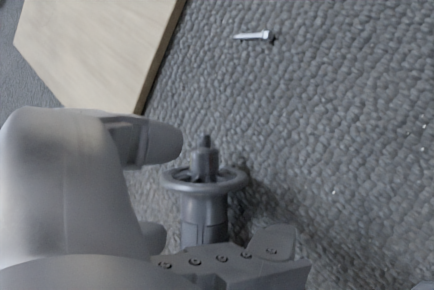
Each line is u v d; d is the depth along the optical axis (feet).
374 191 0.704
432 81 0.625
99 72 1.211
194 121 1.004
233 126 0.923
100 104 1.211
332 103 0.756
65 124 0.308
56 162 0.244
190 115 1.010
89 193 0.235
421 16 0.627
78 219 0.213
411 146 0.656
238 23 0.896
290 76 0.814
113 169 0.275
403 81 0.663
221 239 0.831
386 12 0.671
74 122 0.323
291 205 0.823
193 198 0.799
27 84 1.698
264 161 0.869
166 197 1.080
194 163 0.810
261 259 0.342
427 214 0.637
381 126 0.693
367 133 0.710
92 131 0.316
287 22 0.817
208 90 0.967
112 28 1.161
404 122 0.665
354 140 0.729
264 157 0.865
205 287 0.293
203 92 0.977
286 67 0.825
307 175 0.797
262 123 0.864
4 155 0.232
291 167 0.824
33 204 0.208
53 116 0.324
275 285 0.321
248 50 0.885
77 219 0.213
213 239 0.816
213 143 0.964
